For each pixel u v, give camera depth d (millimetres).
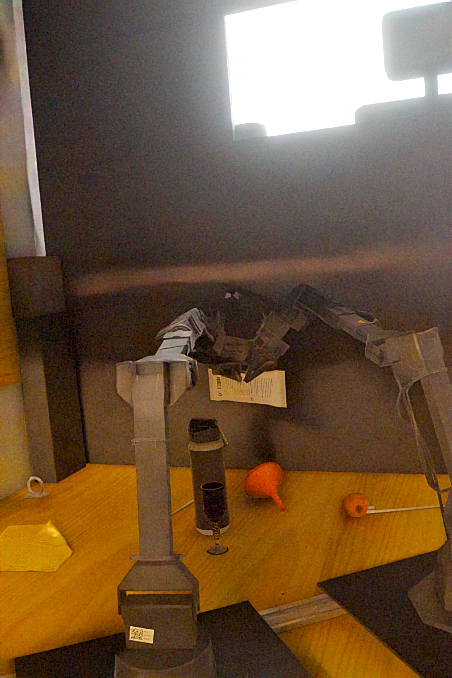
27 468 1925
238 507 1606
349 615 1069
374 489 1651
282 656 908
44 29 1943
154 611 805
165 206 1885
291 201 1758
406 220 1664
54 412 1906
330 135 1700
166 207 1884
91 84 1914
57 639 1063
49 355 1893
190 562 1319
